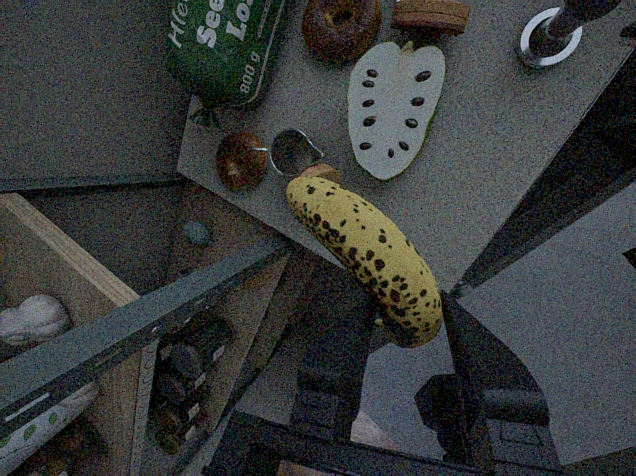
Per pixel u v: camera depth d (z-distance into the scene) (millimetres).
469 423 109
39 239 247
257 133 407
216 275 306
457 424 473
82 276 232
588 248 391
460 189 325
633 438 435
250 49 299
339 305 1426
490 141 298
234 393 1001
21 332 238
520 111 279
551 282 423
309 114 369
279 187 418
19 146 288
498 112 287
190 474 725
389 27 303
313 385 104
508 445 75
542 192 740
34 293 292
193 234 521
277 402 1041
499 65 274
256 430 99
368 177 363
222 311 622
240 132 417
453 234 342
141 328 207
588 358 431
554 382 463
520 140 287
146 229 538
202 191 544
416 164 336
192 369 521
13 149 285
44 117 296
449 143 315
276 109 385
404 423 618
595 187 654
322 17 303
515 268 439
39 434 270
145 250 565
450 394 529
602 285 396
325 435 91
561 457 496
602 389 435
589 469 1158
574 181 668
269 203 433
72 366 160
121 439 317
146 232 542
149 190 494
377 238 115
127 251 520
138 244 538
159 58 380
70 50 284
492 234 325
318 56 342
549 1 244
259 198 438
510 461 72
